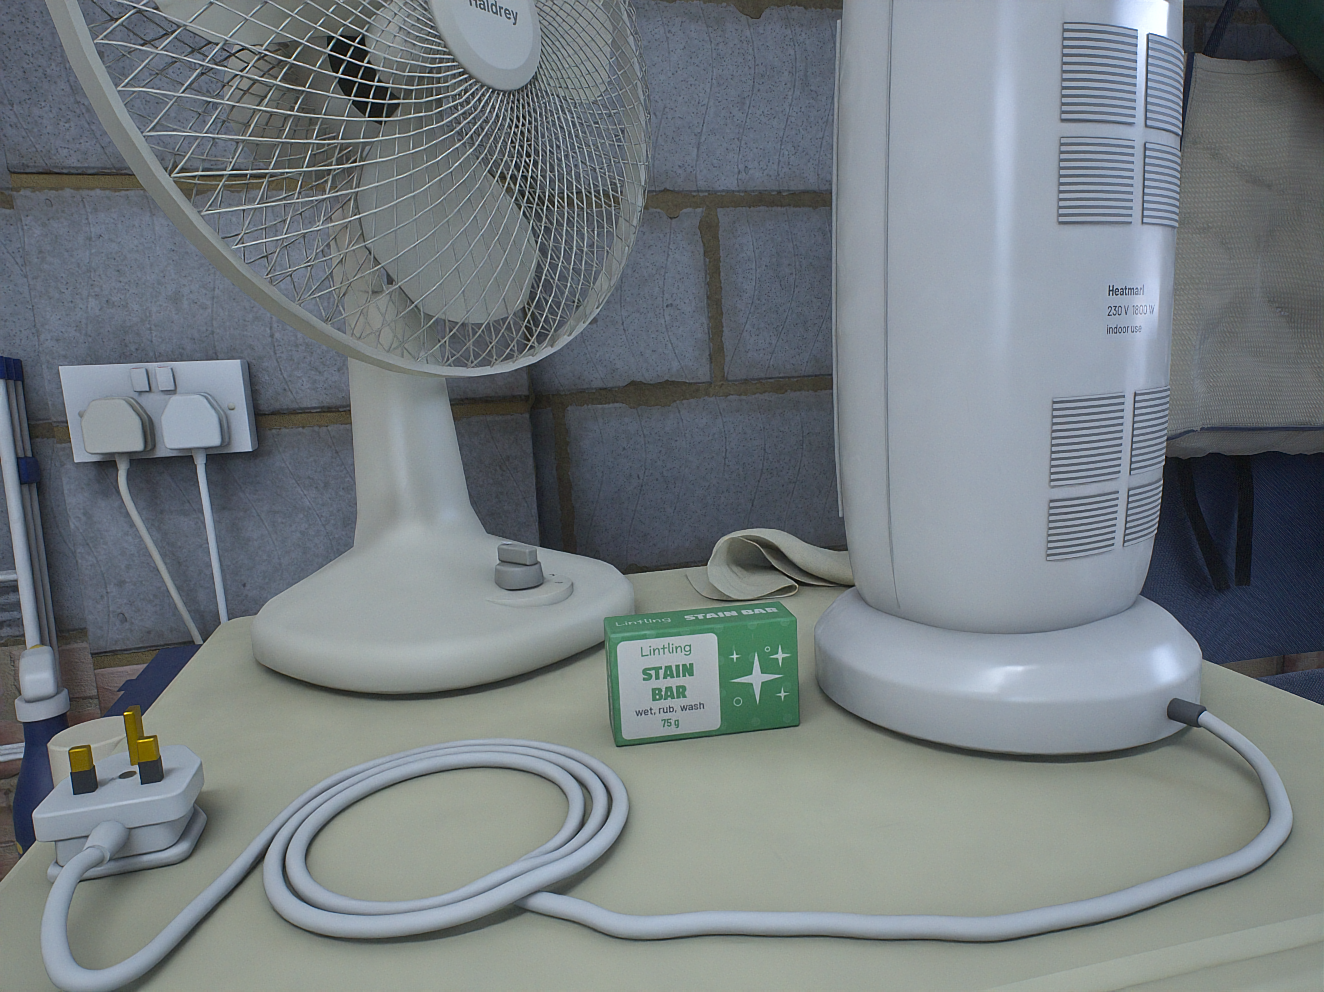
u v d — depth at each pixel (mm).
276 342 870
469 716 461
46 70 792
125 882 327
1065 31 349
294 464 891
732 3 1034
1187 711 380
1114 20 356
